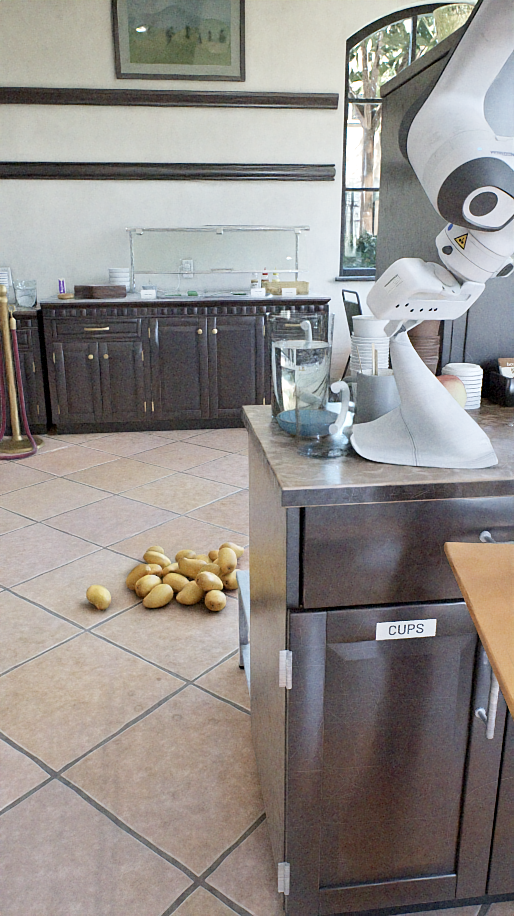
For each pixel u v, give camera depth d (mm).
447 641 1037
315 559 966
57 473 3737
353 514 954
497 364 1452
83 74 4482
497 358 1448
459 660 1045
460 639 1039
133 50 4467
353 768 1078
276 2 4500
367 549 972
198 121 4645
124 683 1931
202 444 4270
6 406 4392
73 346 4316
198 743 1696
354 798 1096
